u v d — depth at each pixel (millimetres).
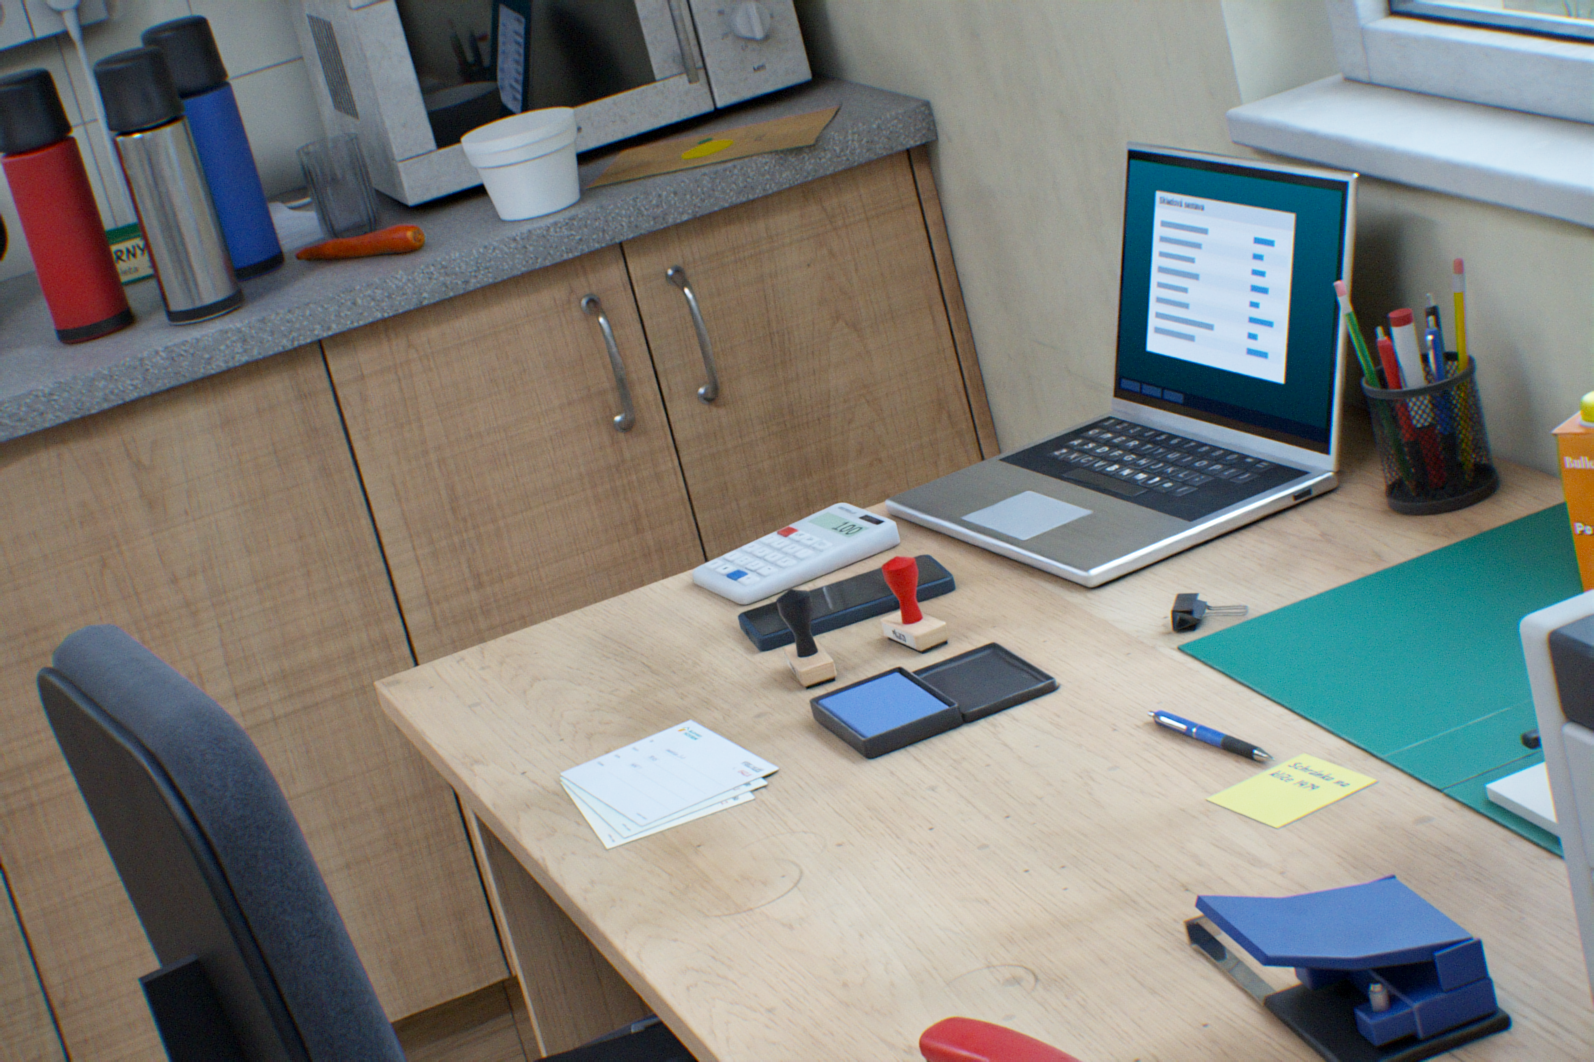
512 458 3516
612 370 3532
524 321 3490
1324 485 2624
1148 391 2858
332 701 3507
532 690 2655
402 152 3601
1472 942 1770
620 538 3574
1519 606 2316
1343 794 2104
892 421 3648
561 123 3453
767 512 3622
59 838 3443
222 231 3409
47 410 3308
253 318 3356
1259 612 2431
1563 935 1865
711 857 2258
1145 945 1979
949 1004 1970
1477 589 2363
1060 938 2015
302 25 3840
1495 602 2333
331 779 3525
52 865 3446
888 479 3660
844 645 2577
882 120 3529
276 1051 2162
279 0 3912
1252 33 2842
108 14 3852
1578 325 2458
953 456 3680
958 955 2027
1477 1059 1762
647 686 2599
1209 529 2587
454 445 3493
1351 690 2251
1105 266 3249
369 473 3469
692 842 2290
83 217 3418
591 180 3586
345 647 3500
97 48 3856
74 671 2297
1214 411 2769
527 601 3554
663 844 2299
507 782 2480
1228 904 1821
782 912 2147
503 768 2509
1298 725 2224
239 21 3902
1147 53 2997
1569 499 1925
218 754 2094
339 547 3475
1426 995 1775
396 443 3472
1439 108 2666
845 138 3520
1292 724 2228
